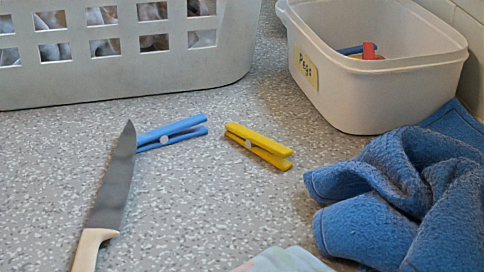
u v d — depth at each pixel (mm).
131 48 564
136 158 508
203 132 537
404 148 457
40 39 539
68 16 533
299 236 427
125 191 454
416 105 528
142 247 417
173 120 560
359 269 395
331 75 524
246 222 439
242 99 593
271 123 555
